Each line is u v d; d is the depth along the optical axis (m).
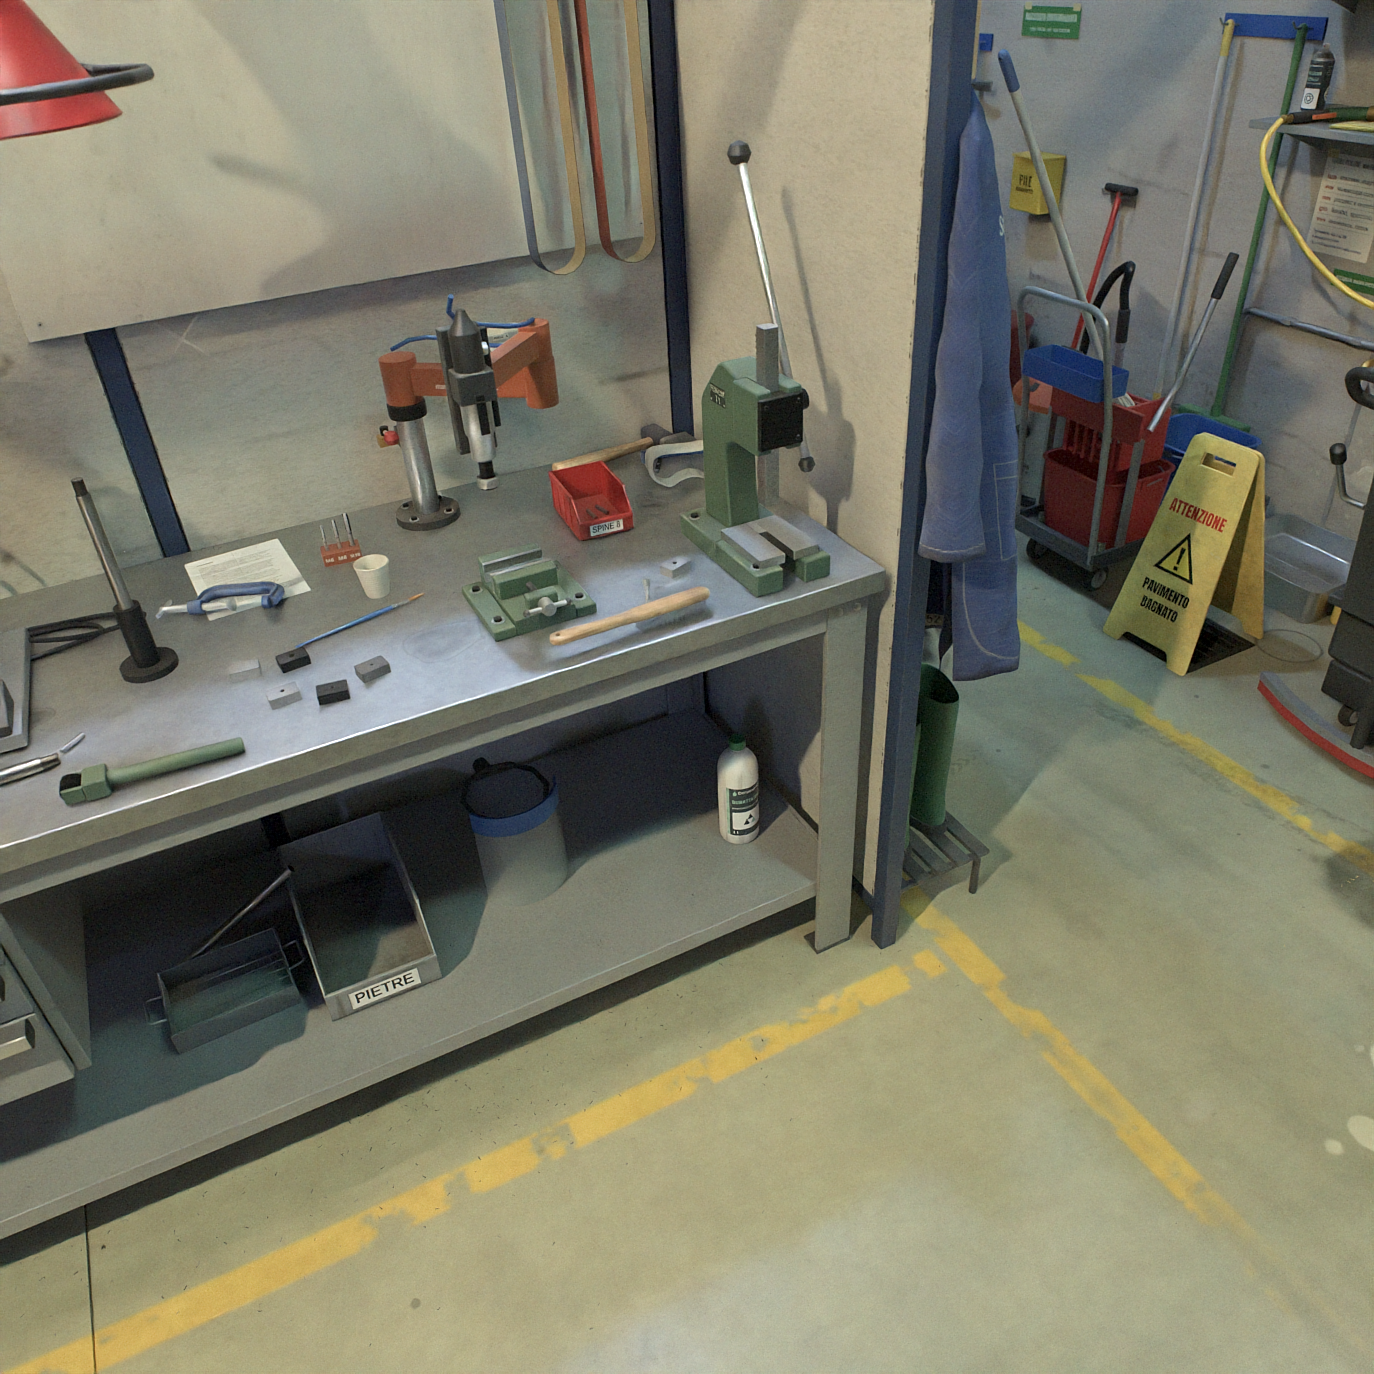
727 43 1.754
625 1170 1.879
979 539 1.658
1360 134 2.784
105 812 1.348
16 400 1.711
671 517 1.963
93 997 1.994
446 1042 1.892
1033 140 2.521
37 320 1.654
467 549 1.898
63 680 1.609
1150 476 3.239
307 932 2.042
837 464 1.847
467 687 1.541
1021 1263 1.710
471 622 1.690
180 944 2.096
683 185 2.034
